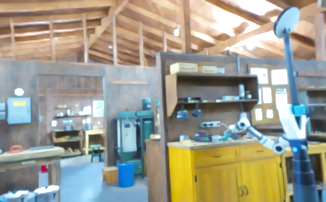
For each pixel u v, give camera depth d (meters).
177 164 2.819
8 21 5.183
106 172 4.979
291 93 2.212
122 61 9.623
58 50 8.664
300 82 4.095
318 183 3.863
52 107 9.102
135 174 5.640
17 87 4.843
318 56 4.411
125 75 5.775
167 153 2.978
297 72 4.061
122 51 8.751
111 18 5.974
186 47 3.210
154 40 7.313
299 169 2.143
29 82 4.930
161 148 3.037
